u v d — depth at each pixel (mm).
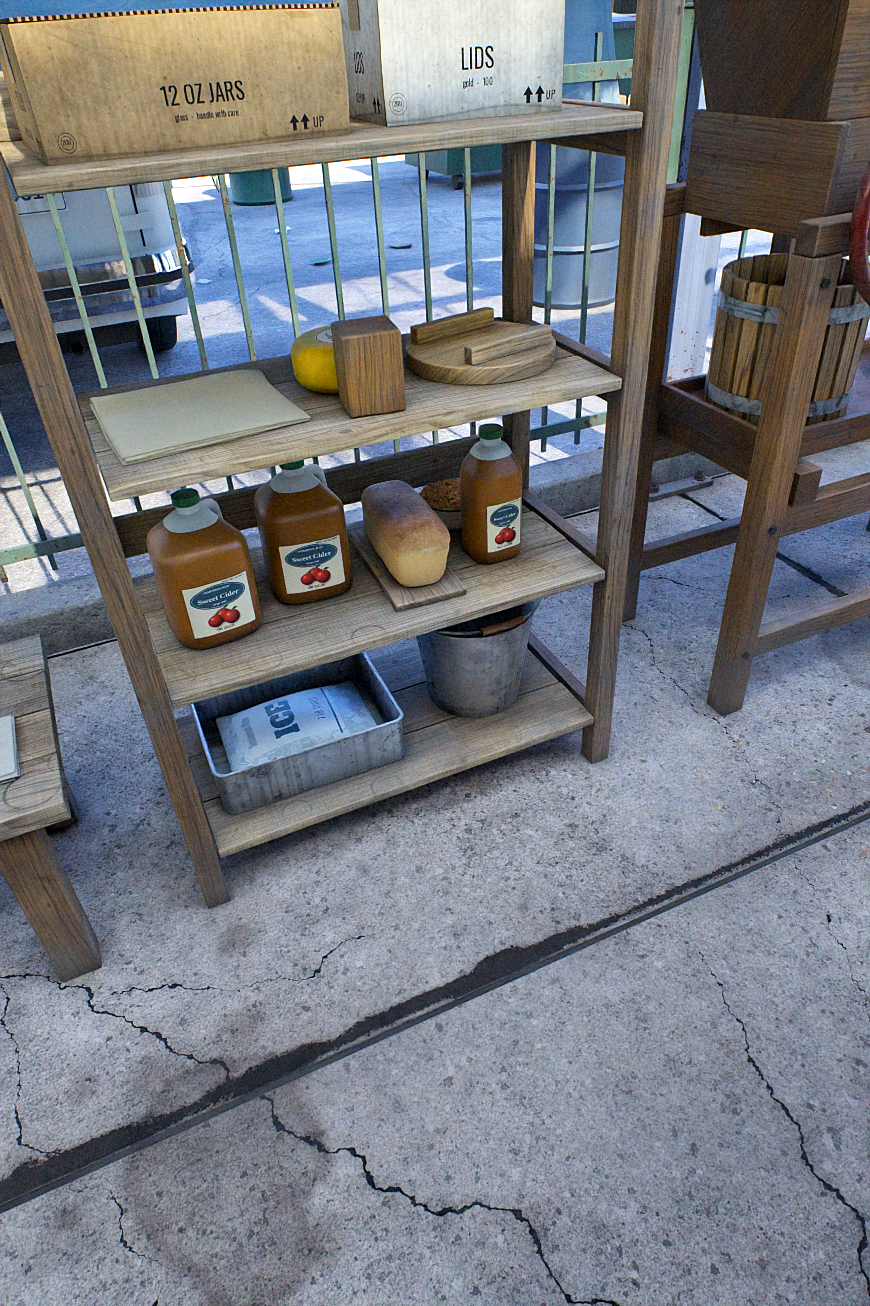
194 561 1341
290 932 1577
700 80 2226
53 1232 1200
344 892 1644
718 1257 1142
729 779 1836
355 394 1257
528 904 1603
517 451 1810
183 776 1428
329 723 1708
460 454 1784
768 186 1513
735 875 1642
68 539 2243
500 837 1736
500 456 1512
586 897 1610
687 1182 1216
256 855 1726
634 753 1913
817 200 1430
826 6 1285
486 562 1614
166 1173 1256
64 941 1461
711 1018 1409
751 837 1707
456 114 1157
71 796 1821
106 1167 1266
